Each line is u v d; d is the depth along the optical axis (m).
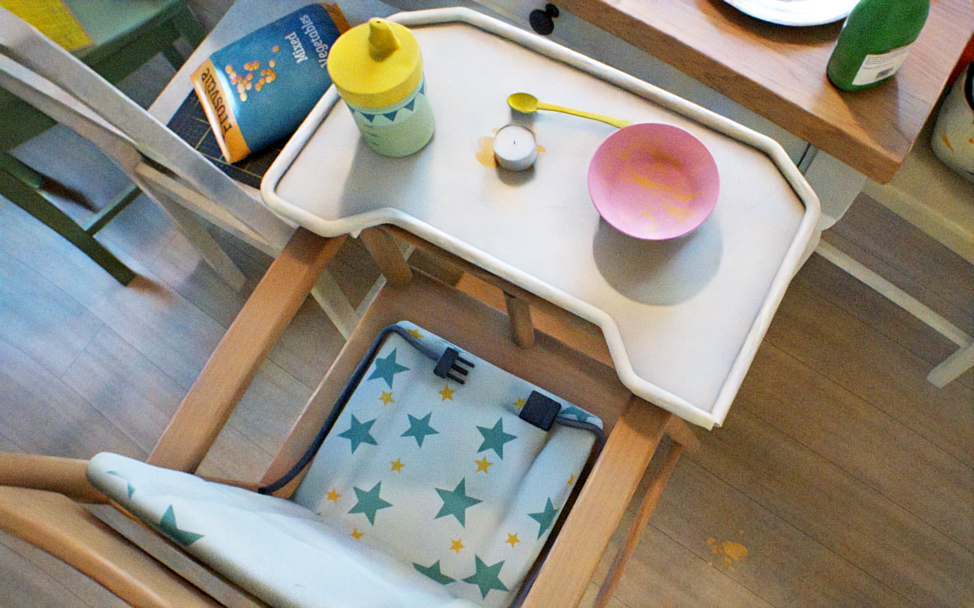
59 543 0.357
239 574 0.393
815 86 0.670
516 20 0.862
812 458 1.336
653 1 0.694
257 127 0.941
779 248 0.594
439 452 0.735
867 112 0.664
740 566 1.280
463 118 0.622
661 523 1.298
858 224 1.472
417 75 0.537
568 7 0.728
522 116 0.624
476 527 0.715
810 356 1.391
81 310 1.387
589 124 0.623
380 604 0.455
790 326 1.407
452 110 0.624
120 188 1.466
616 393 0.781
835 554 1.289
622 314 0.576
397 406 0.753
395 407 0.753
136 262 1.418
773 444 1.342
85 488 0.452
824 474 1.328
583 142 0.618
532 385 0.762
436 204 0.599
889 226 1.473
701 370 0.564
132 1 1.051
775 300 0.571
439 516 0.718
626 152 0.588
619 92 0.633
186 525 0.400
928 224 1.031
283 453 0.756
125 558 0.380
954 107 0.906
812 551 1.290
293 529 0.549
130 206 1.454
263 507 0.581
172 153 0.638
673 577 1.272
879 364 1.390
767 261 0.591
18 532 0.359
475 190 0.603
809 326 1.408
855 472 1.331
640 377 0.561
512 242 0.591
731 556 1.283
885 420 1.359
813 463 1.334
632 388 0.552
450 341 0.794
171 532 0.399
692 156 0.582
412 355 0.764
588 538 0.547
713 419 0.543
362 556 0.594
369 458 0.734
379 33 0.518
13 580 1.241
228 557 0.395
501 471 0.730
